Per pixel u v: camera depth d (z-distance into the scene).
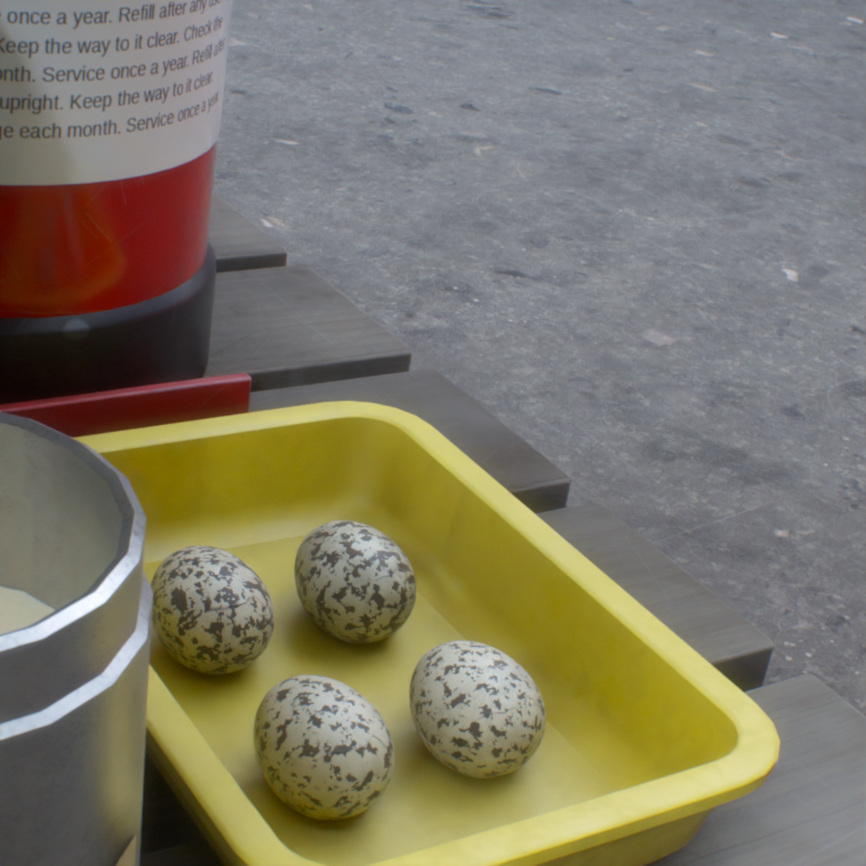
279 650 0.362
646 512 0.944
